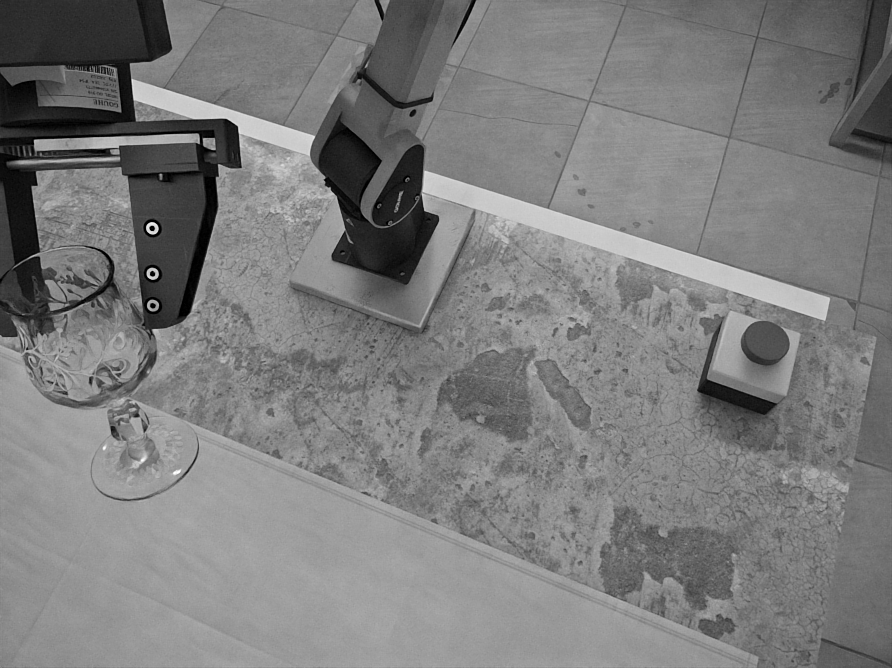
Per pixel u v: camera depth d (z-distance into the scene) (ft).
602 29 7.090
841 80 6.729
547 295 2.480
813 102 6.631
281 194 2.691
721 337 2.206
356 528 2.170
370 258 2.402
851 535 5.034
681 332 2.406
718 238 6.061
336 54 7.065
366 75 1.950
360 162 2.056
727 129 6.531
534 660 2.006
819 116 6.562
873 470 5.217
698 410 2.292
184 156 1.060
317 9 7.331
